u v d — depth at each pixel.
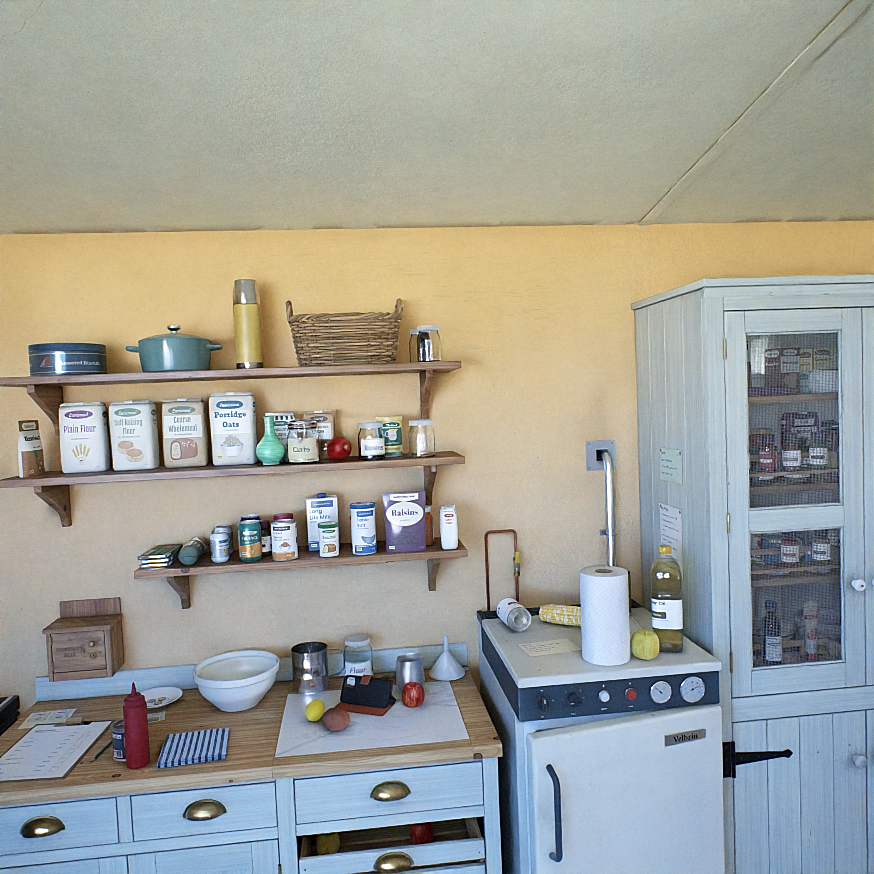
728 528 1.930
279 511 2.275
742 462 1.931
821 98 1.664
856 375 1.956
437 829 2.079
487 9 1.300
